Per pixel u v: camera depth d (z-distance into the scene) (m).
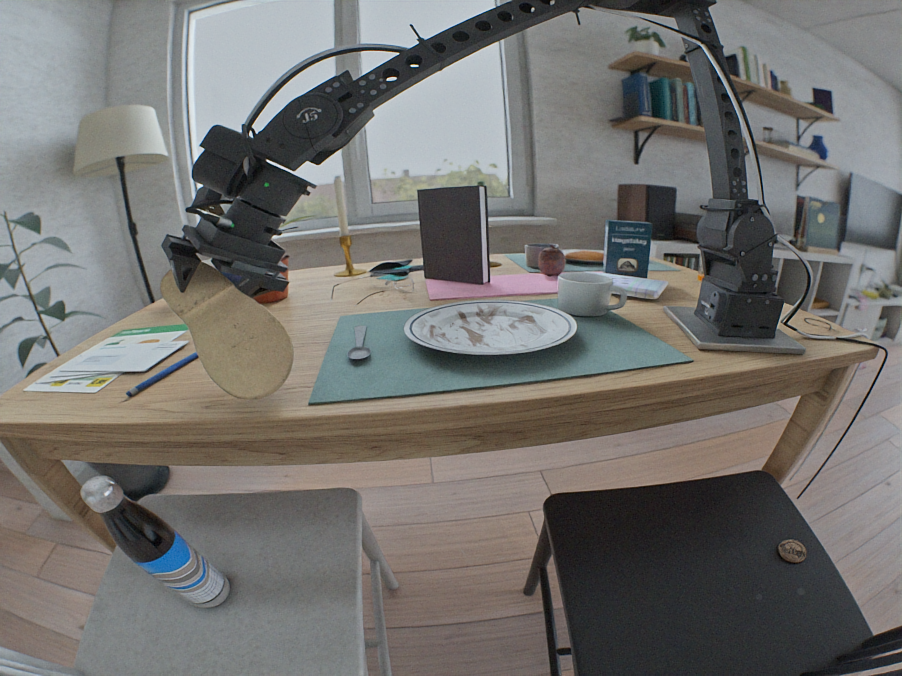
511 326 0.493
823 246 1.327
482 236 0.687
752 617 0.278
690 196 1.518
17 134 0.593
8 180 0.629
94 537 0.453
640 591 0.361
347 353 0.428
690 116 1.143
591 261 0.881
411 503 1.058
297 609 0.359
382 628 0.511
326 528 0.498
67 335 1.005
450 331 0.485
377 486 1.132
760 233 0.350
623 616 0.330
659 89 1.115
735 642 0.253
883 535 0.592
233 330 0.327
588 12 1.026
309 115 0.264
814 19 0.786
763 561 0.354
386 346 0.458
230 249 0.316
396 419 0.329
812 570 0.310
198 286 0.342
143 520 0.277
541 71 1.188
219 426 0.314
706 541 0.415
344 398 0.344
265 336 0.331
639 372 0.368
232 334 0.325
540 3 0.233
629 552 0.424
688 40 0.263
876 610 0.389
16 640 0.332
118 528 0.253
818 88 1.054
